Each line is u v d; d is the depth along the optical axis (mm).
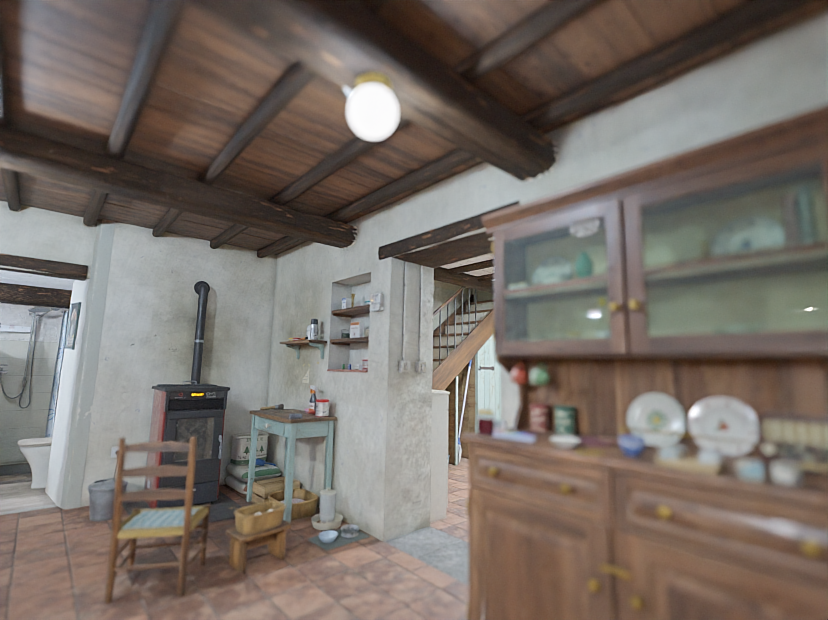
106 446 3584
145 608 2033
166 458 3304
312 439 3740
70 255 3600
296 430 3238
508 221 2008
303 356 4035
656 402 1682
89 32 1620
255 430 3746
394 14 1511
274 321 4632
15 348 4855
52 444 3852
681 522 1207
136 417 3745
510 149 1978
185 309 4090
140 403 3775
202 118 2167
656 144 1819
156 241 3975
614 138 1963
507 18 1518
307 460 3765
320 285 3936
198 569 2426
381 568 2485
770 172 1287
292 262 4449
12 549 2635
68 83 1916
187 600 2105
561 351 1735
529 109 2041
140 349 3811
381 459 2987
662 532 1236
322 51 1384
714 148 1380
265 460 4204
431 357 3344
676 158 1459
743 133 1321
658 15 1488
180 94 1979
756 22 1419
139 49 1674
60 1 1483
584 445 1621
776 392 1422
